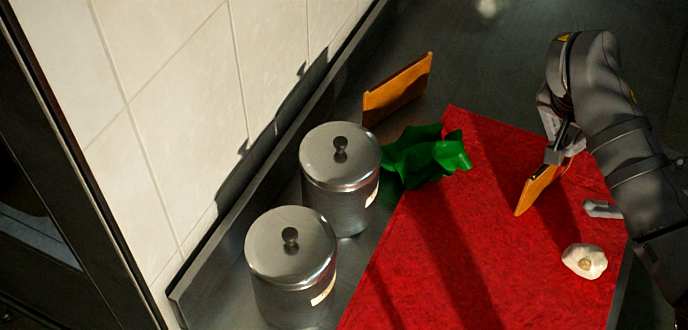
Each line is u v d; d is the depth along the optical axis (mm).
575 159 1223
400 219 1132
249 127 1002
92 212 738
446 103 1307
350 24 1262
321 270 895
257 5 881
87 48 603
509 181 1188
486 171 1200
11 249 1162
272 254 905
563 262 1089
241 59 895
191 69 785
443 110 1295
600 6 1504
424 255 1090
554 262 1088
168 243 894
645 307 1989
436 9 1482
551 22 1465
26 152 694
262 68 968
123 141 710
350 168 999
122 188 741
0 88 604
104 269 883
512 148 1235
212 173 941
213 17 788
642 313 1976
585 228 1131
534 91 1333
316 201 1039
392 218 1133
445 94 1322
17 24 517
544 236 1119
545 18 1473
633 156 748
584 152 1234
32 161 706
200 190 926
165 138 788
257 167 1091
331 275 941
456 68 1368
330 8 1134
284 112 1112
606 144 766
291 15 994
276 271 890
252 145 1038
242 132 985
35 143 664
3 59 557
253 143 1039
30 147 678
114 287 927
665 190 734
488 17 1470
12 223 1095
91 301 1176
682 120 2459
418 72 1251
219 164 952
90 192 700
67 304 1284
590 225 1135
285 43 1012
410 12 1473
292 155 1145
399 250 1094
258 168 1096
